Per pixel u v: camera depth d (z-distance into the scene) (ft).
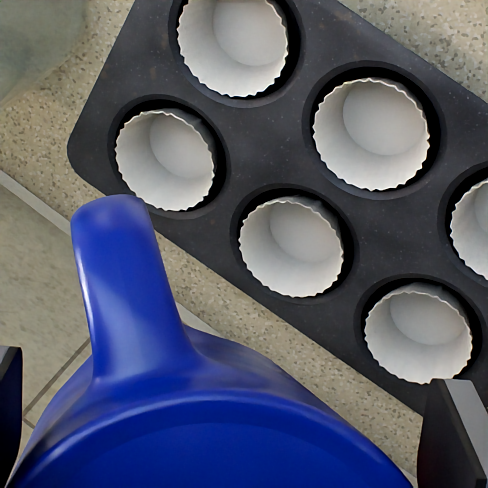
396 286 1.970
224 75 1.839
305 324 1.990
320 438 0.525
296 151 1.825
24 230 2.138
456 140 1.705
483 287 1.811
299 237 1.996
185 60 1.803
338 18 1.684
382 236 1.839
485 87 1.738
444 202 1.769
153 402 0.514
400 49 1.669
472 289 1.821
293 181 1.855
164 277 0.574
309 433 0.525
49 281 2.069
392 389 1.985
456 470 0.512
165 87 1.864
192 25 1.811
